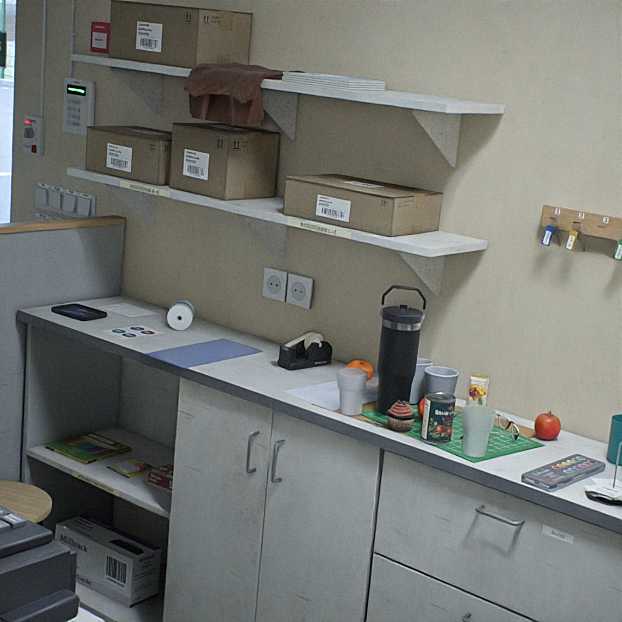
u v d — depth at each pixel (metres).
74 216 3.958
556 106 2.817
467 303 3.037
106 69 3.787
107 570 3.594
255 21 3.373
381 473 2.791
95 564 3.624
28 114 4.059
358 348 3.278
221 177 3.206
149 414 3.817
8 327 3.546
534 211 2.885
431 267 3.009
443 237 2.947
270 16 3.336
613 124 2.732
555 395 2.908
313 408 2.876
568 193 2.823
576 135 2.793
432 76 3.023
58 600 1.607
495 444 2.730
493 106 2.844
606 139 2.747
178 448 3.193
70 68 3.876
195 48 3.204
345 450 2.826
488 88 2.926
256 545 3.050
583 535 2.451
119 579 3.566
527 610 2.558
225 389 3.032
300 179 3.020
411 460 2.706
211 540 3.153
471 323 3.036
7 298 3.521
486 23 2.909
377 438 2.739
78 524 3.722
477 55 2.934
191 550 3.207
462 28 2.952
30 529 1.789
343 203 2.946
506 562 2.577
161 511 3.296
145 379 3.810
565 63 2.790
